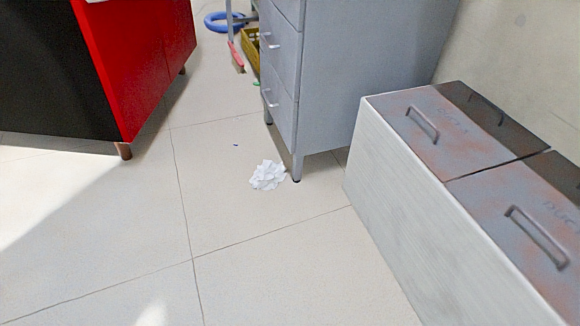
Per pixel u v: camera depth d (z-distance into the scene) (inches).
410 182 31.09
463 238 25.87
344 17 32.78
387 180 34.87
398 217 34.19
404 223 33.34
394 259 36.55
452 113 35.39
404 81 42.12
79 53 34.65
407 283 34.92
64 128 41.69
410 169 30.71
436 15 37.30
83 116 40.23
